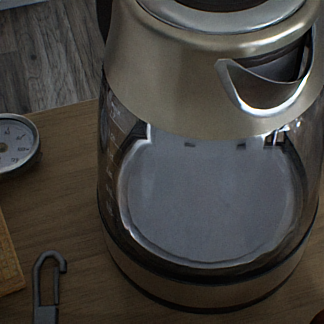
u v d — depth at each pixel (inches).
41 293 17.94
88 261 18.52
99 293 17.91
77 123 21.73
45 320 17.08
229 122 11.95
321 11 11.72
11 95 65.68
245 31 10.92
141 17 11.23
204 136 12.17
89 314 17.53
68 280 18.17
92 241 18.92
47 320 17.08
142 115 12.49
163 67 11.47
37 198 19.90
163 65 11.44
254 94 11.41
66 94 65.60
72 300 17.80
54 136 21.41
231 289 16.07
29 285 18.10
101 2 17.51
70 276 18.24
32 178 20.37
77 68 67.86
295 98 12.17
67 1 74.61
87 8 73.77
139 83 12.14
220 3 11.25
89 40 70.47
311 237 18.85
